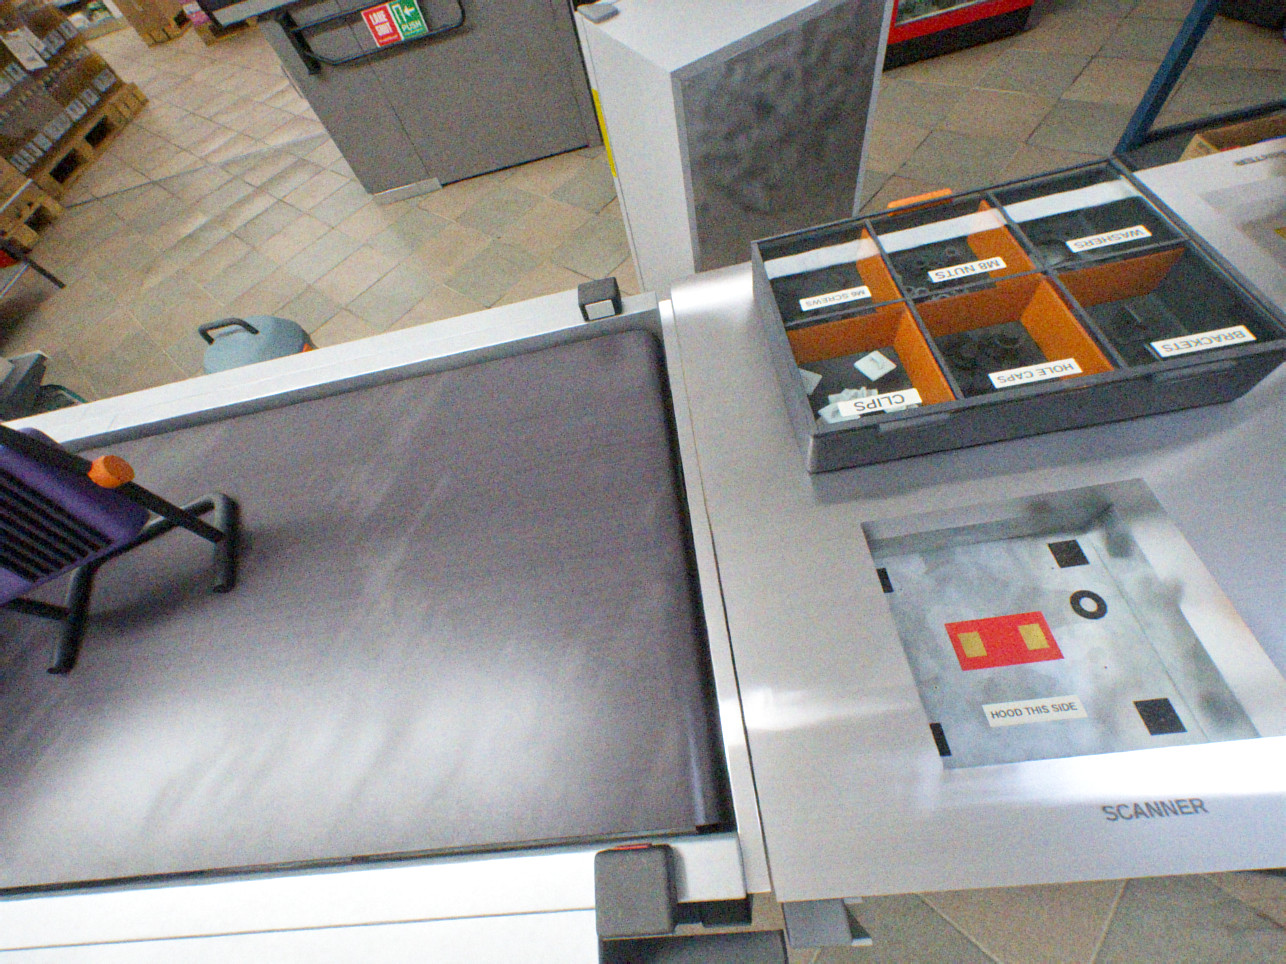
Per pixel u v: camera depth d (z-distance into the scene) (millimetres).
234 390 648
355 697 428
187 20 5824
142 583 540
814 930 330
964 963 887
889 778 328
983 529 448
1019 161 1871
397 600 467
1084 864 290
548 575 448
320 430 604
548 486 496
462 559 475
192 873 1048
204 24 4989
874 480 432
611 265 2052
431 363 608
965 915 916
